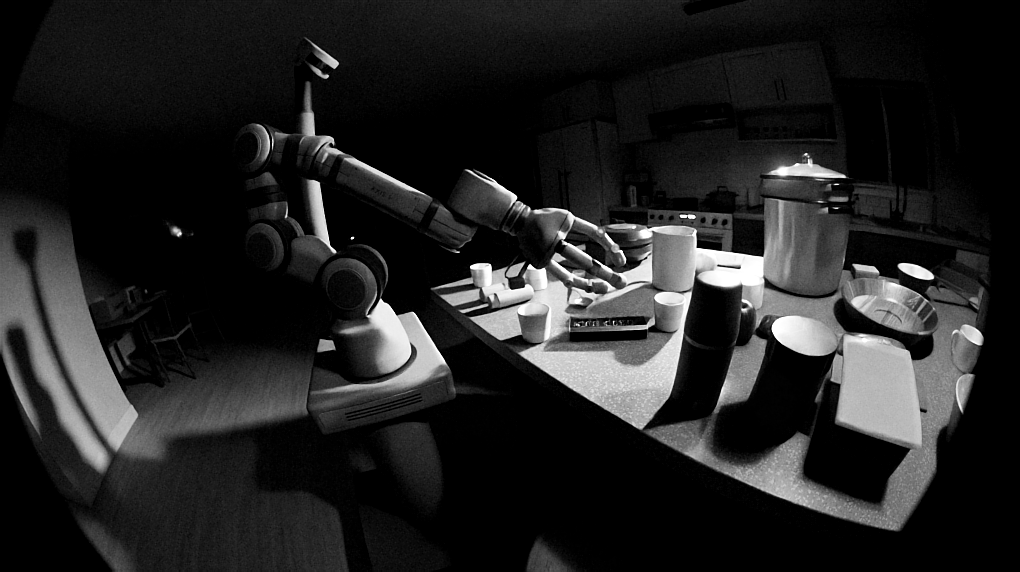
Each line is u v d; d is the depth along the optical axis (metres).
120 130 0.910
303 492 0.812
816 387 0.138
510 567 0.550
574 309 0.639
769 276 0.515
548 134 2.941
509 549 0.518
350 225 7.224
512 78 2.901
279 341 2.370
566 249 0.437
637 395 0.332
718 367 0.237
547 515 0.764
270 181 0.411
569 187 2.861
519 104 4.040
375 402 0.429
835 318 0.286
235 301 3.720
